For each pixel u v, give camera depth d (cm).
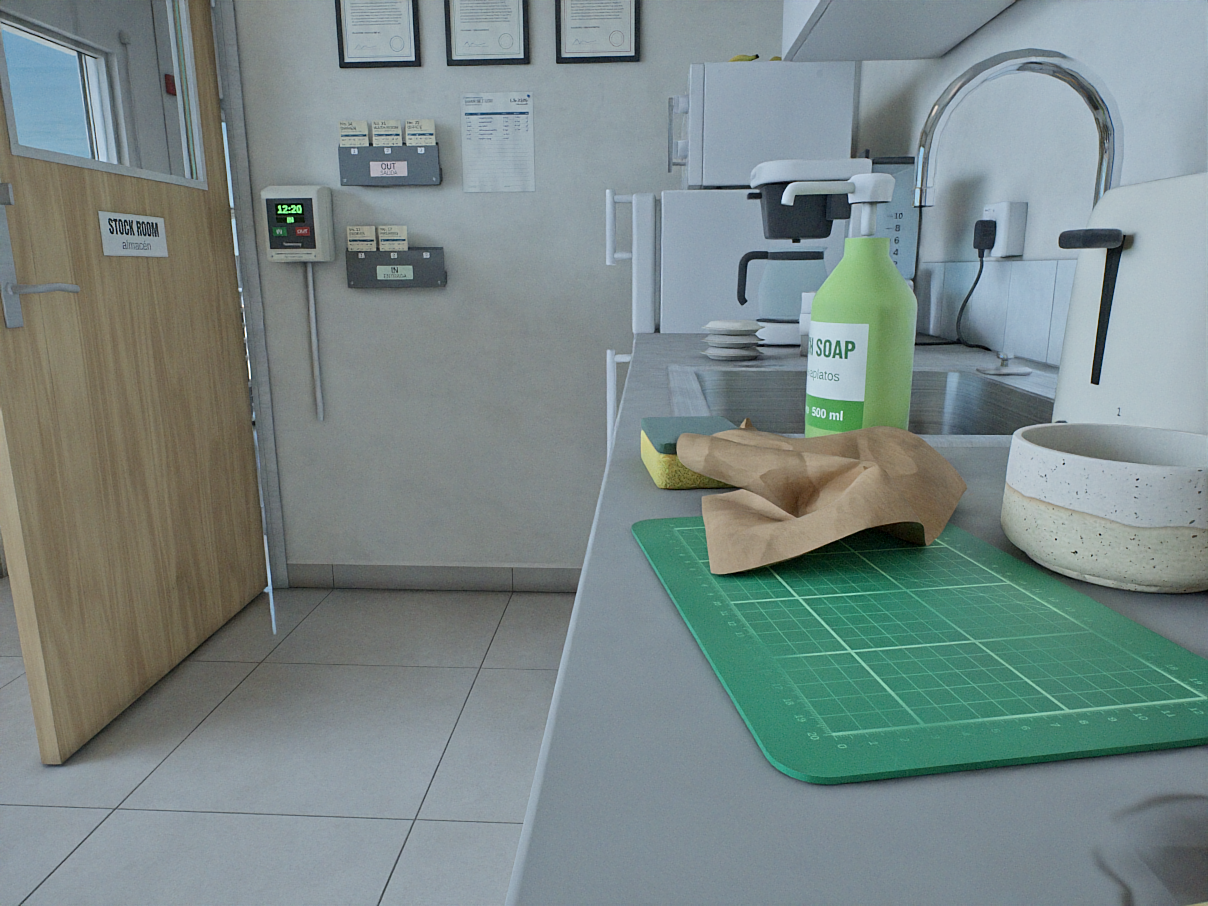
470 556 266.0
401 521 264.9
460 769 172.3
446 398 255.1
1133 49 98.5
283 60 236.4
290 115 239.6
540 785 22.6
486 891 138.4
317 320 252.3
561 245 242.8
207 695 203.0
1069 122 113.5
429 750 179.2
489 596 263.3
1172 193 42.9
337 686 207.0
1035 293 121.5
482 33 230.8
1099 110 82.6
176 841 151.0
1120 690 26.8
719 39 227.9
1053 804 21.6
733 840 20.3
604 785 22.5
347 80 236.5
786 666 28.6
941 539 41.8
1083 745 23.8
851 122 174.4
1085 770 23.1
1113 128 82.6
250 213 245.3
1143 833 20.5
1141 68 96.9
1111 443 42.4
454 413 256.0
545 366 250.9
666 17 227.6
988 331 138.3
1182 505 33.3
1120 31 101.3
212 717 192.9
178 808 160.3
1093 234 45.0
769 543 37.2
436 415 256.5
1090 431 42.5
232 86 237.7
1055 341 115.3
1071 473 35.5
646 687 27.8
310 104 238.6
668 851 20.0
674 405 82.9
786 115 174.9
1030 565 38.9
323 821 156.3
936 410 112.7
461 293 247.7
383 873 142.7
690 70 174.4
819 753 23.5
